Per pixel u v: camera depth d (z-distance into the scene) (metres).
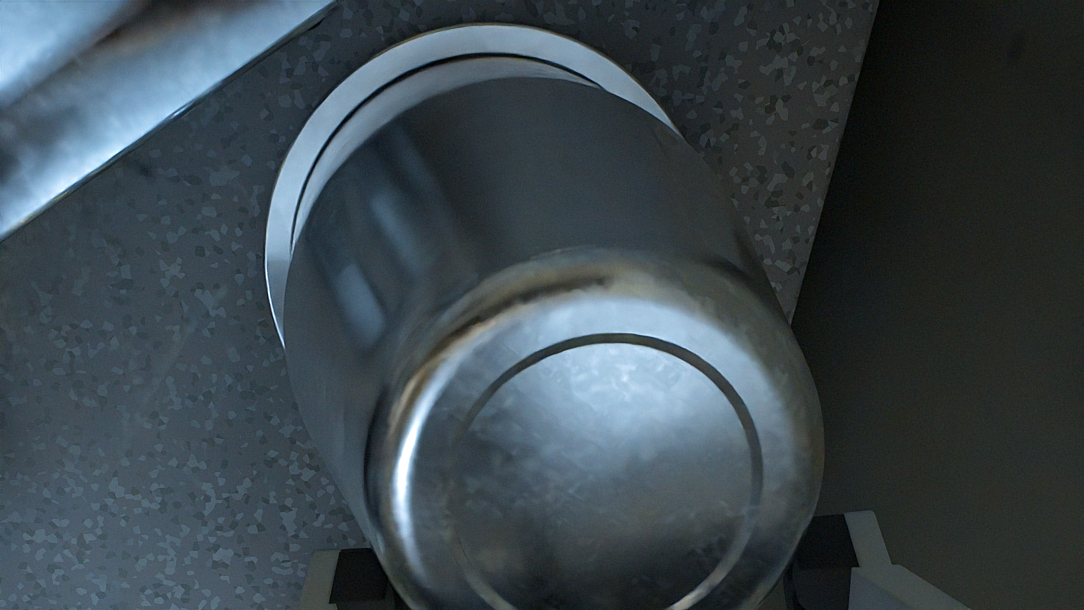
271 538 0.359
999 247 0.307
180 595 0.363
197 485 0.349
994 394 0.302
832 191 0.409
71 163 0.240
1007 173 0.307
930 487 0.327
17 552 0.351
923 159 0.350
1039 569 0.277
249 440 0.345
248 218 0.319
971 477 0.308
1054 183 0.287
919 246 0.347
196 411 0.340
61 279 0.320
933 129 0.346
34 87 0.234
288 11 0.233
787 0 0.312
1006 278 0.302
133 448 0.342
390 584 0.216
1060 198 0.284
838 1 0.313
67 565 0.355
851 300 0.386
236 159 0.313
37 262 0.318
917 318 0.343
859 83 0.397
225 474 0.349
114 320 0.327
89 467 0.343
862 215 0.385
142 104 0.237
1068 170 0.282
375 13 0.302
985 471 0.302
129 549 0.355
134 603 0.363
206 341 0.332
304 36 0.302
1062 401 0.275
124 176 0.311
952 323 0.325
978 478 0.305
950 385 0.322
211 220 0.318
